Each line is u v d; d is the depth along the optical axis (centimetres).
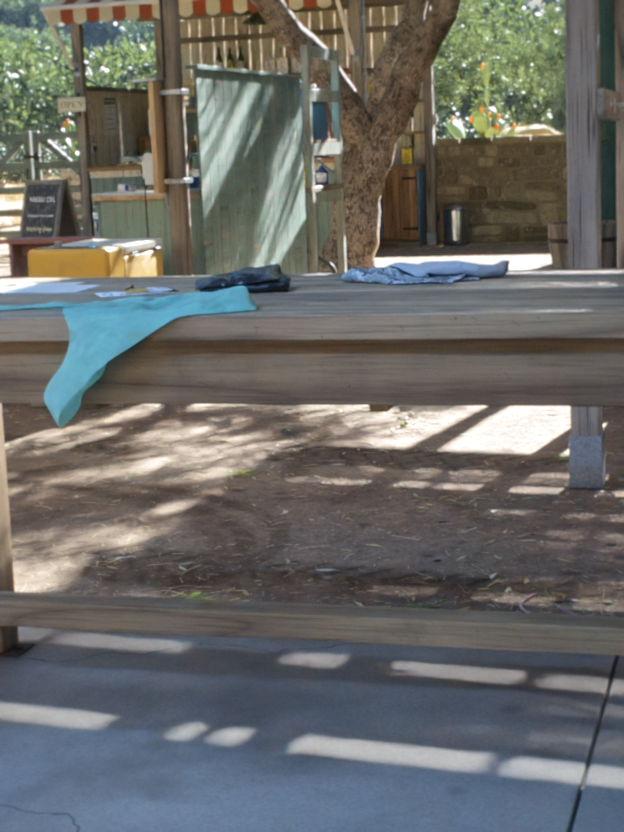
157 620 295.4
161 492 495.7
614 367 236.1
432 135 1573.5
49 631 355.5
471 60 4181.2
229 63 1607.4
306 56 916.0
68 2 1372.2
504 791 258.9
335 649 334.8
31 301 282.1
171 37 712.8
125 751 282.7
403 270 295.3
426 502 467.2
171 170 723.3
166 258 755.1
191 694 310.8
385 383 246.0
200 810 256.3
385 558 406.4
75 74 1439.2
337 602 369.4
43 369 261.3
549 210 1566.8
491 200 1582.9
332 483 498.4
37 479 523.0
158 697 309.9
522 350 239.4
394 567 397.6
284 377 250.3
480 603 363.9
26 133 1709.9
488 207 1582.9
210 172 755.3
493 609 358.9
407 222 1565.8
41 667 330.8
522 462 517.5
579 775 264.1
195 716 298.7
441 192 1593.1
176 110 718.3
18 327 255.3
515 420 595.3
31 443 586.6
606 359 236.2
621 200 620.8
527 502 462.1
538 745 277.8
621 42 610.5
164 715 299.9
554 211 1565.6
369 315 239.3
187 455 553.7
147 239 702.0
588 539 417.1
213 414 635.2
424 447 550.4
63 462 550.6
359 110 1067.9
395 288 278.4
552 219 1567.8
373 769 270.1
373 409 249.9
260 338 244.6
